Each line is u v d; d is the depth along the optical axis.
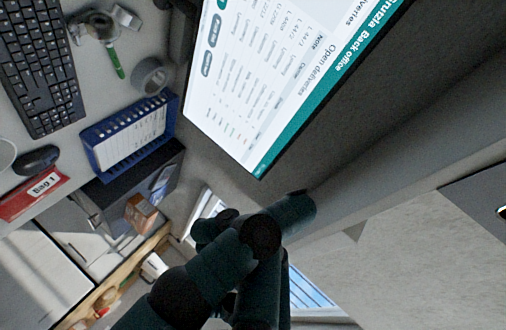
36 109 0.544
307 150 0.755
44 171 0.704
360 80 0.549
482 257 0.622
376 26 0.360
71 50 0.534
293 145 0.776
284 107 0.539
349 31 0.384
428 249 0.704
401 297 0.894
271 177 0.934
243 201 1.161
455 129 0.330
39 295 1.555
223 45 0.539
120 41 0.617
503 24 0.381
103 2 0.517
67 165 0.779
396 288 0.882
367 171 0.505
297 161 0.806
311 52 0.436
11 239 1.649
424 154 0.352
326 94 0.465
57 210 1.824
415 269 0.777
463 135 0.303
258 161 0.699
